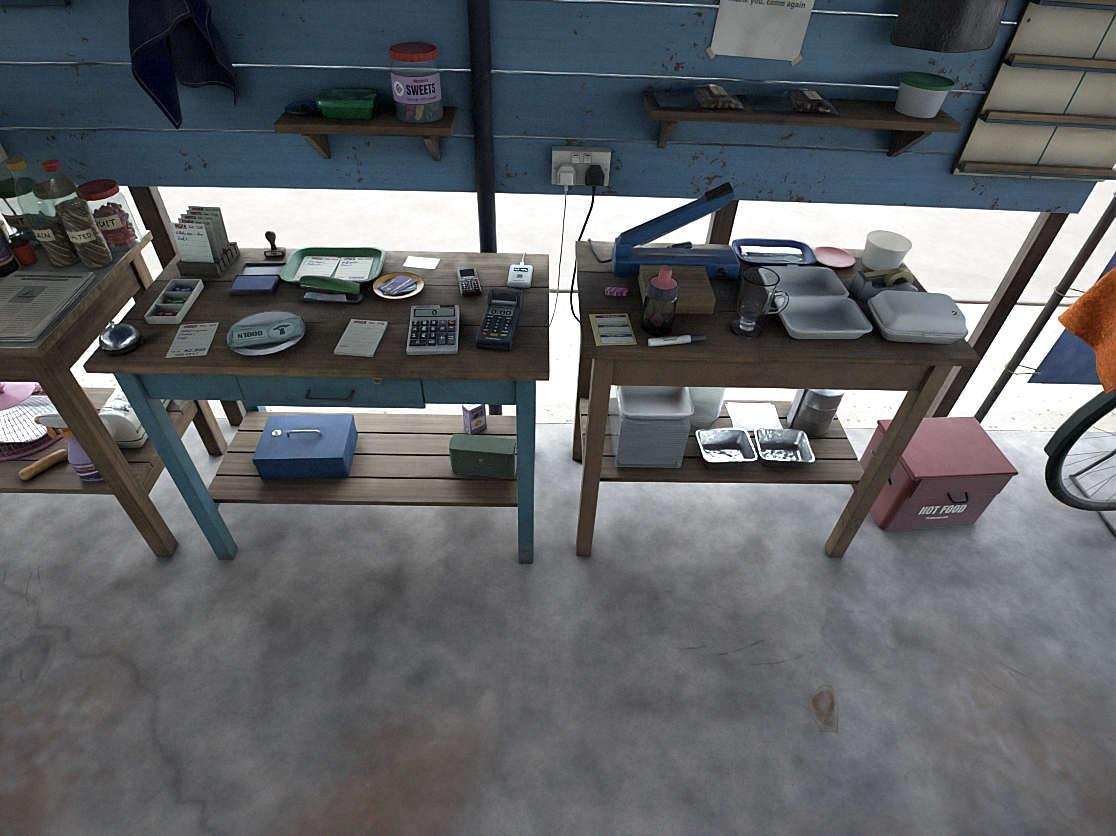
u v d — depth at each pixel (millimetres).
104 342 1346
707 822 1427
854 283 1568
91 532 1938
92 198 1510
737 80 1515
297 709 1577
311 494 1798
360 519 2013
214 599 1789
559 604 1819
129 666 1638
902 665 1715
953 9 1332
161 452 1566
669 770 1505
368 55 1457
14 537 1913
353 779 1466
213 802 1418
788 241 1714
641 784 1481
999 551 2004
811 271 1597
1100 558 1995
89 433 1528
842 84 1529
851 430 2393
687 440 1895
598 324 1441
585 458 1646
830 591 1879
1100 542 2042
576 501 2097
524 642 1731
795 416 1912
